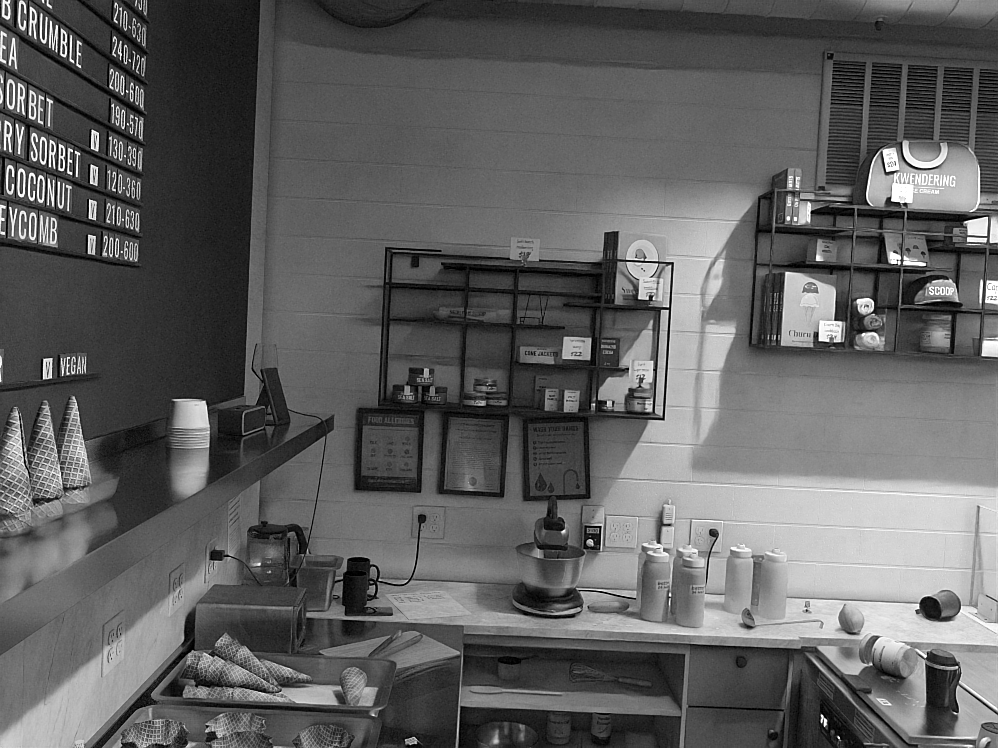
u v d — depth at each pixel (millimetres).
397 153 3322
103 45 1863
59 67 1680
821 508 3394
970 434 3388
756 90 3325
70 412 1467
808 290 3182
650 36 3313
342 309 3344
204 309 2629
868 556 3404
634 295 3198
